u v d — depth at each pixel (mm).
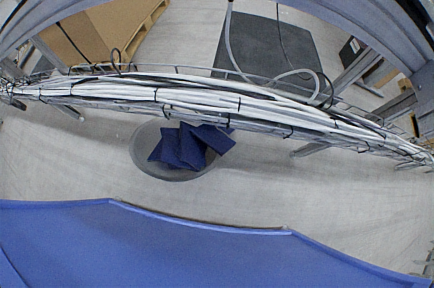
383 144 233
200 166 663
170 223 630
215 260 355
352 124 248
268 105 239
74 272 127
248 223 784
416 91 111
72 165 820
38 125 888
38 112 928
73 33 593
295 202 822
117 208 614
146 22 1107
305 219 790
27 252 78
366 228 744
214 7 1354
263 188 845
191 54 1110
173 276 243
